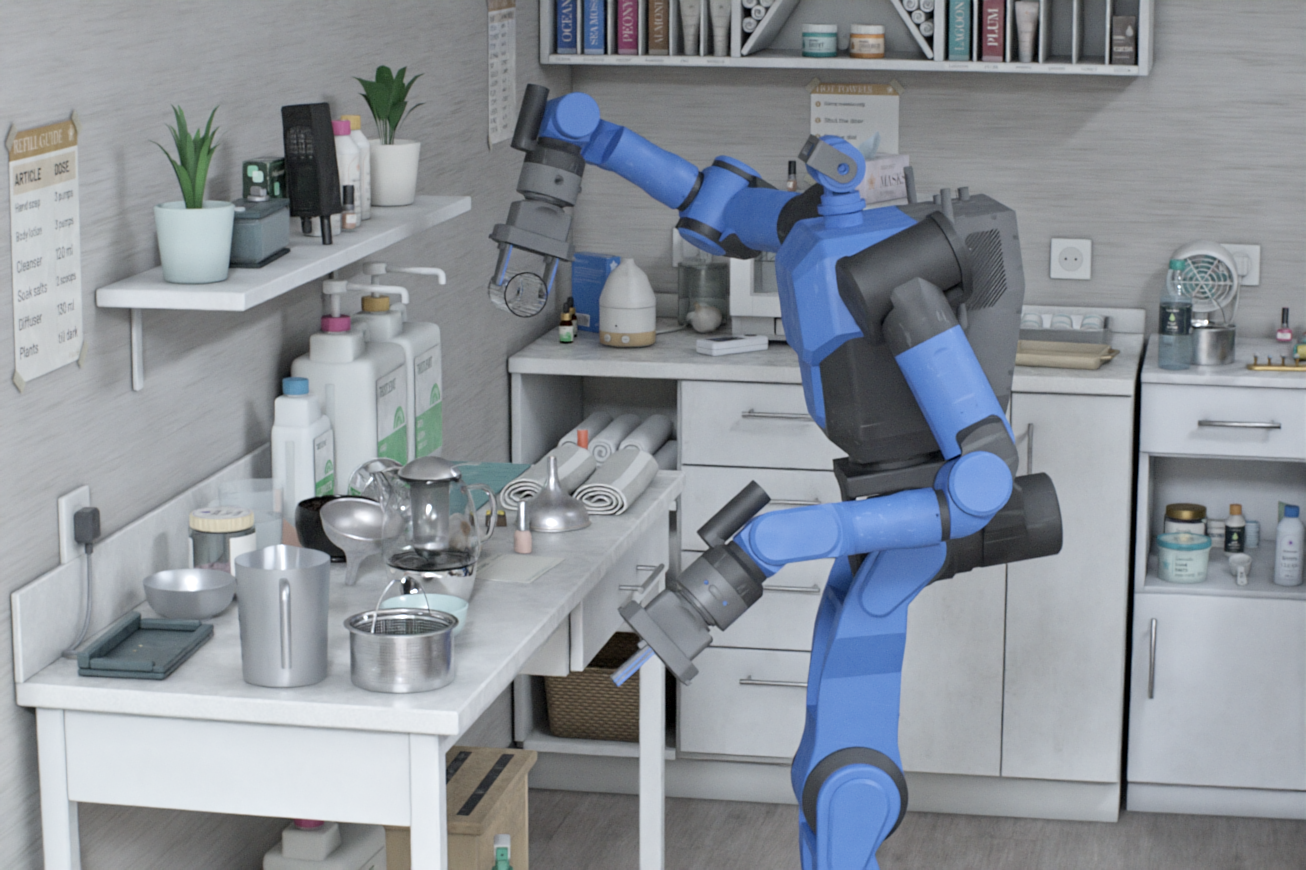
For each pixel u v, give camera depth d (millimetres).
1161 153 6078
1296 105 6006
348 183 4298
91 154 3672
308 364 4397
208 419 4141
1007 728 5769
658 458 5931
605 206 6323
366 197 4403
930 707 5791
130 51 3785
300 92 4483
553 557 4144
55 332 3580
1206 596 5734
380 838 4358
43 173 3517
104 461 3760
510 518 4394
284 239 4011
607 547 4211
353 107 4754
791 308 3864
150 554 3902
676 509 6212
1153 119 6068
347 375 4386
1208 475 6172
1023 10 5818
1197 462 6171
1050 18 5999
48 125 3524
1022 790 5858
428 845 3450
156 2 3868
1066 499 5663
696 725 5889
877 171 5924
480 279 5595
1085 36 6054
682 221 4312
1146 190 6098
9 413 3456
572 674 5951
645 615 3594
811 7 6151
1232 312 6110
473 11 5461
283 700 3434
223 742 3482
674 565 6236
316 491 4287
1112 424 5619
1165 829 5788
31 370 3511
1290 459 5670
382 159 4555
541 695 6111
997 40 5811
